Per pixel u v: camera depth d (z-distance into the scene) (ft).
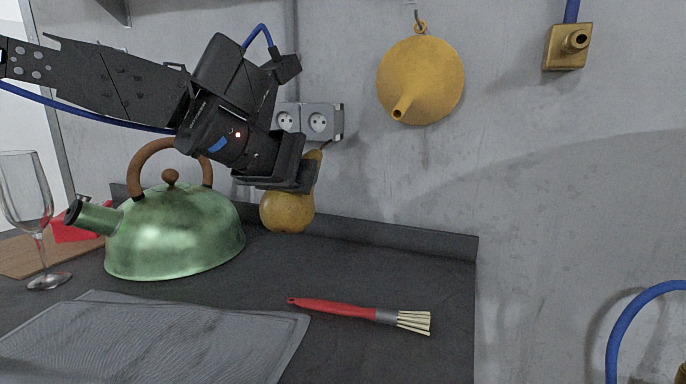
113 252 1.831
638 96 1.594
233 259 2.049
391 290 1.737
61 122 3.248
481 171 1.947
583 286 1.912
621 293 1.849
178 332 1.405
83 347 1.318
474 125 1.894
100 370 1.204
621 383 1.979
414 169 2.089
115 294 1.676
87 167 3.289
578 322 1.975
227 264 1.988
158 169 2.930
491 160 1.910
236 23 2.269
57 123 3.260
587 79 1.648
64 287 1.741
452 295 1.698
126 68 0.940
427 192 2.099
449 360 1.281
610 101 1.638
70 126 3.214
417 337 1.401
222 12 2.285
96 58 0.905
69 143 3.291
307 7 2.061
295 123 2.121
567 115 1.718
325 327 1.457
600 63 1.613
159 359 1.263
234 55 1.070
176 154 2.802
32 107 7.215
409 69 1.655
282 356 1.288
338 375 1.209
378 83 1.881
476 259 2.099
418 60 1.658
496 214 1.981
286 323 1.464
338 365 1.253
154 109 0.997
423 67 1.645
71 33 2.871
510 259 2.022
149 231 1.784
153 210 1.845
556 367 2.098
